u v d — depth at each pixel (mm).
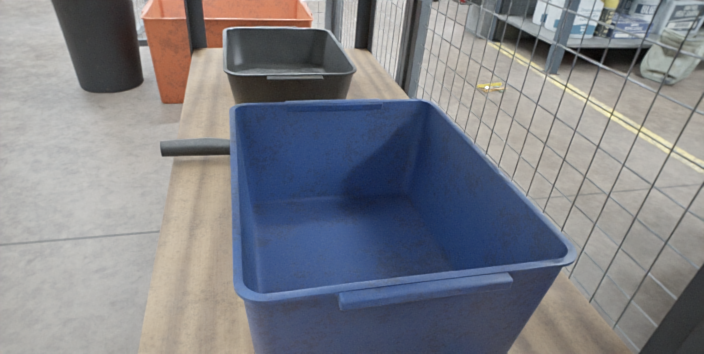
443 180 641
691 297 486
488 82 2125
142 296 902
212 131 922
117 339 813
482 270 376
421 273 606
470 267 574
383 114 687
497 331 449
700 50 2136
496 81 2144
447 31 2910
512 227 488
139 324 844
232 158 505
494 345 466
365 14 1438
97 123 1519
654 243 1156
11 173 1236
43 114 1551
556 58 2234
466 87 2050
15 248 991
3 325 822
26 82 1777
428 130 687
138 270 961
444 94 1959
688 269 1079
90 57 1642
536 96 2007
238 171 488
